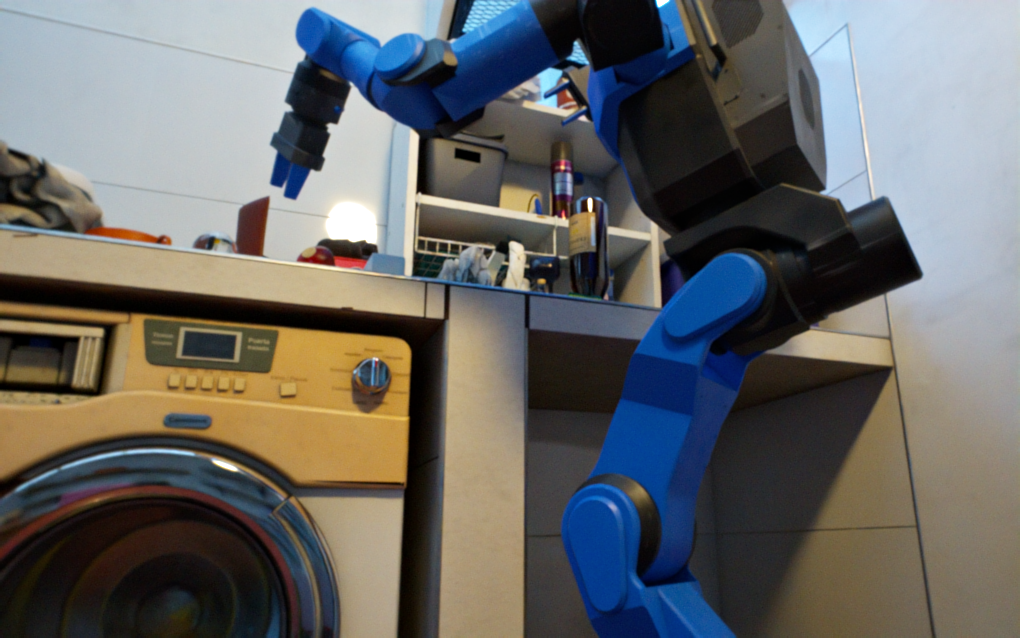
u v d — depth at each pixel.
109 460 0.849
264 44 1.766
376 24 1.902
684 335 0.929
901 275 0.873
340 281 1.029
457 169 1.611
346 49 1.084
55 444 0.863
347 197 1.742
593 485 0.947
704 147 0.960
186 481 0.871
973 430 1.246
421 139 1.616
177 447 0.895
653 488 0.944
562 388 1.559
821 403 1.591
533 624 1.653
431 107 1.003
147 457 0.865
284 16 1.805
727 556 1.847
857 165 1.560
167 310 1.012
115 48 1.619
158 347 0.938
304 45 1.119
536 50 0.942
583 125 1.785
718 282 0.921
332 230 1.706
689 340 0.933
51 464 0.868
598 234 1.474
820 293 0.902
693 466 0.981
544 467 1.762
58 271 0.894
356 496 0.995
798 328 0.946
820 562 1.547
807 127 0.990
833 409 1.556
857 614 1.441
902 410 1.386
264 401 0.973
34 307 0.899
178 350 0.945
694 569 1.850
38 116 1.521
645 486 0.950
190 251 0.960
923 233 1.383
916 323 1.377
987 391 1.229
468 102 0.972
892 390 1.415
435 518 1.008
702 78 0.966
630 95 1.015
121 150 1.568
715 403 0.988
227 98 1.689
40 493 0.815
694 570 1.849
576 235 1.477
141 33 1.655
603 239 1.479
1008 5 1.263
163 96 1.633
